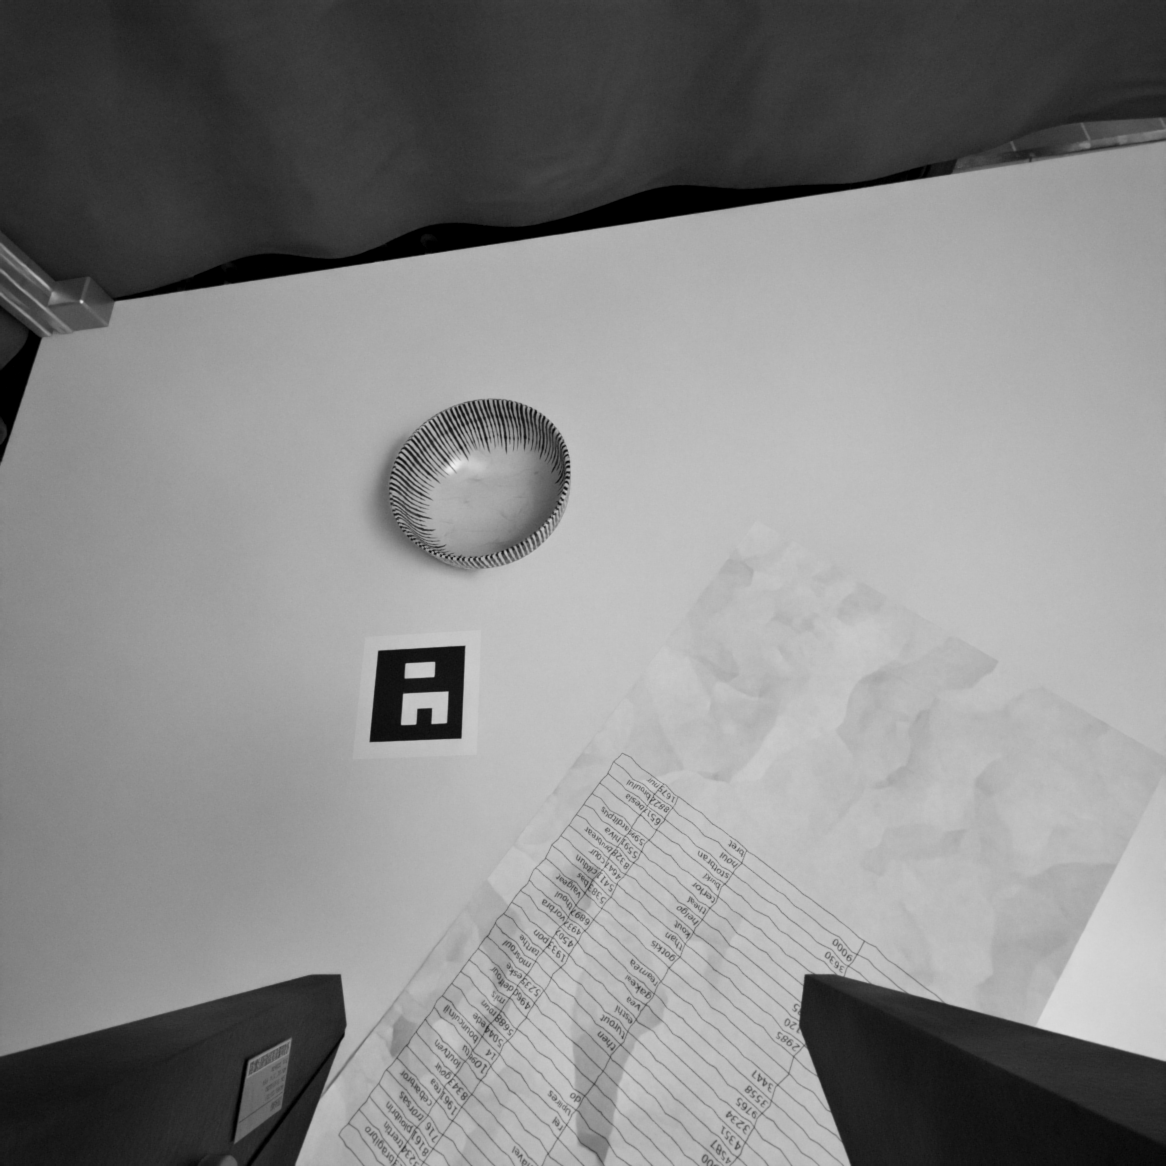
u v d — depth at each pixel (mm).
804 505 387
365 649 388
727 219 479
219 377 485
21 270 487
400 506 378
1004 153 1438
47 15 372
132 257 503
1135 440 376
